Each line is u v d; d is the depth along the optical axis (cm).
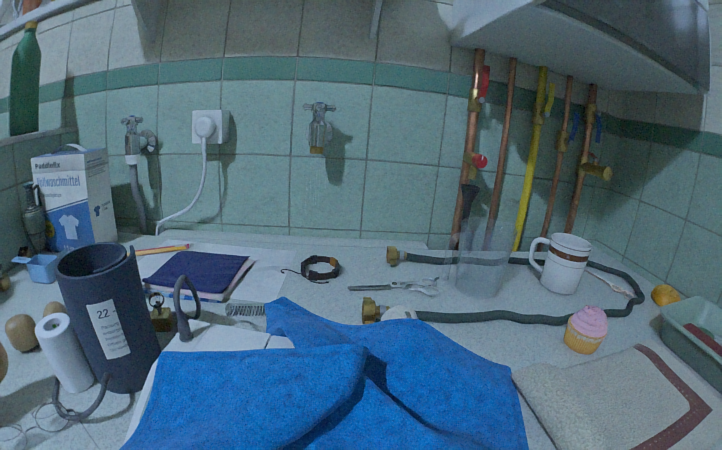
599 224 76.7
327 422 21.5
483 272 58.3
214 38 51.9
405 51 57.6
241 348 25.4
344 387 21.3
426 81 60.1
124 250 23.7
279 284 47.7
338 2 52.8
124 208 60.3
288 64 56.0
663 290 46.2
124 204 60.0
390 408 22.2
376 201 67.3
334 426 21.3
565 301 48.8
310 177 64.0
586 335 34.3
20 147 34.5
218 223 64.9
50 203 40.5
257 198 64.0
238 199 63.5
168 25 49.0
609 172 58.8
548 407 23.2
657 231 56.3
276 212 65.5
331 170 64.0
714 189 40.0
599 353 35.0
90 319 19.1
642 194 61.3
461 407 27.1
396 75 59.1
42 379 18.7
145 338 24.3
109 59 48.6
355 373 22.9
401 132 63.1
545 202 72.2
